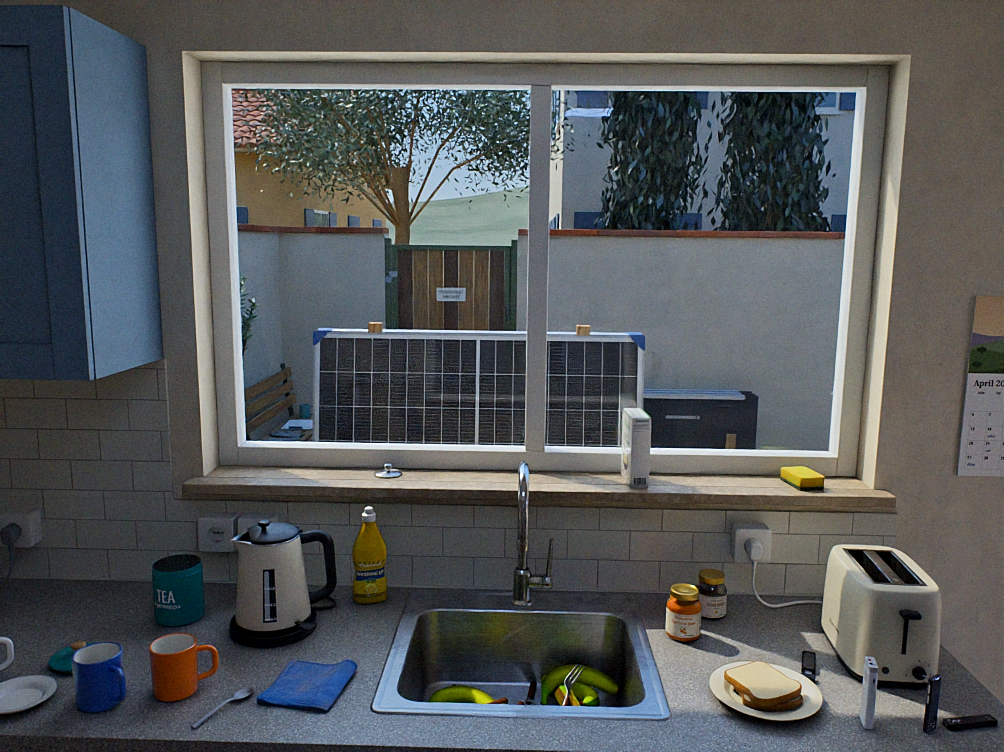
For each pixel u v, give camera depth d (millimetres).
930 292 1811
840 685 1523
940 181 1772
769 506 1902
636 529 1911
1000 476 1874
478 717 1408
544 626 1815
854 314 1923
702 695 1485
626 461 1905
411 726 1380
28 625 1724
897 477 1882
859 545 1725
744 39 1737
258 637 1646
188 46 1772
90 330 1568
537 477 1953
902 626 1494
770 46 1738
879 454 1874
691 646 1666
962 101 1744
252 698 1459
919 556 1911
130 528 1947
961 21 1718
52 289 1541
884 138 1856
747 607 1849
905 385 1847
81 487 1934
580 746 1330
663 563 1923
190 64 1818
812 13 1724
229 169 1933
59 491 1937
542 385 1972
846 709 1444
